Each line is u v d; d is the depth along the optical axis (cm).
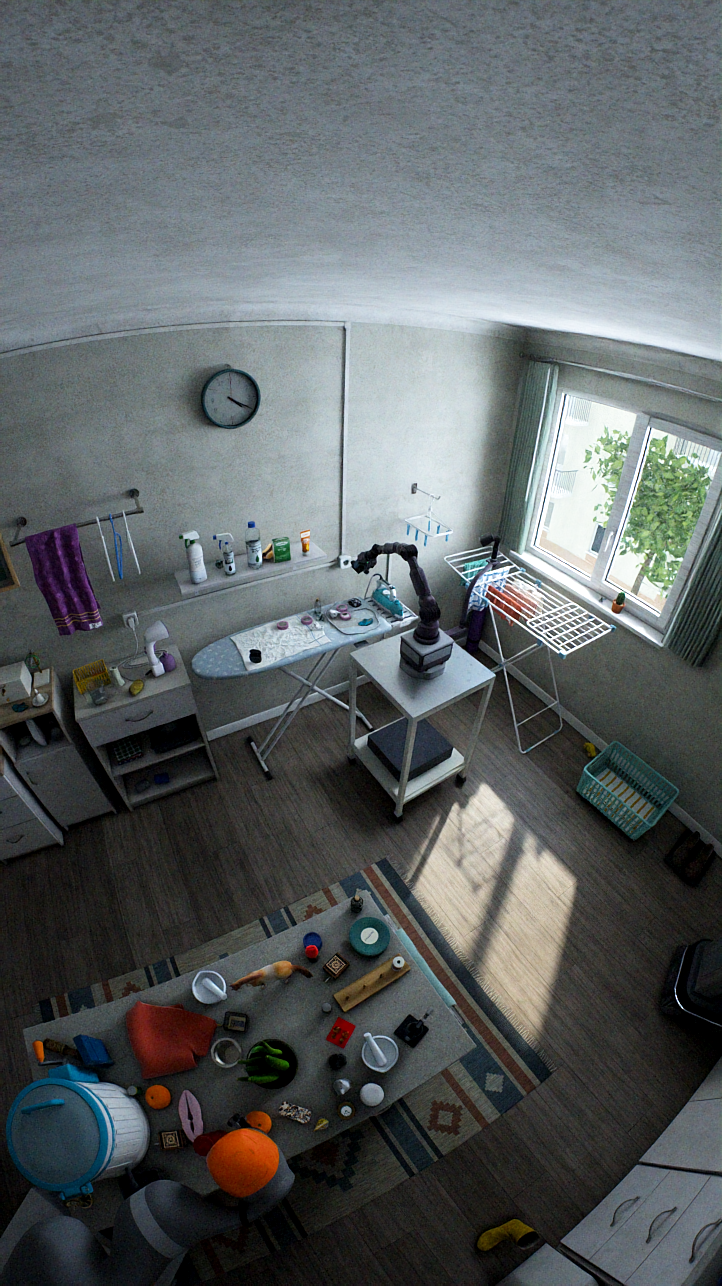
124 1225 31.9
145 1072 80.2
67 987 156.3
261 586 256.4
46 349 134.6
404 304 175.9
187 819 245.8
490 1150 115.2
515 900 214.8
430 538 307.4
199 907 203.5
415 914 208.7
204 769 266.9
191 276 88.0
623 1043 147.7
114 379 157.0
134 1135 63.0
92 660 220.0
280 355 189.2
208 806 254.8
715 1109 94.2
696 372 172.2
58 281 65.1
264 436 208.7
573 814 259.0
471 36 10.9
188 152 23.9
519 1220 86.6
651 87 11.6
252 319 172.1
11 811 185.5
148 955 178.5
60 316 122.5
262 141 23.6
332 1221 90.8
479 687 221.1
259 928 197.8
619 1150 106.9
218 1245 77.7
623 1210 73.9
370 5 9.2
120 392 161.4
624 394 211.7
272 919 202.4
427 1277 72.3
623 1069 137.4
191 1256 72.2
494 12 9.0
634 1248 54.7
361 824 252.8
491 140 22.3
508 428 288.9
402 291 128.6
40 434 151.5
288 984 109.5
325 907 210.0
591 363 221.2
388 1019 102.7
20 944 167.0
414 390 236.8
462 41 11.4
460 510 307.9
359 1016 103.1
